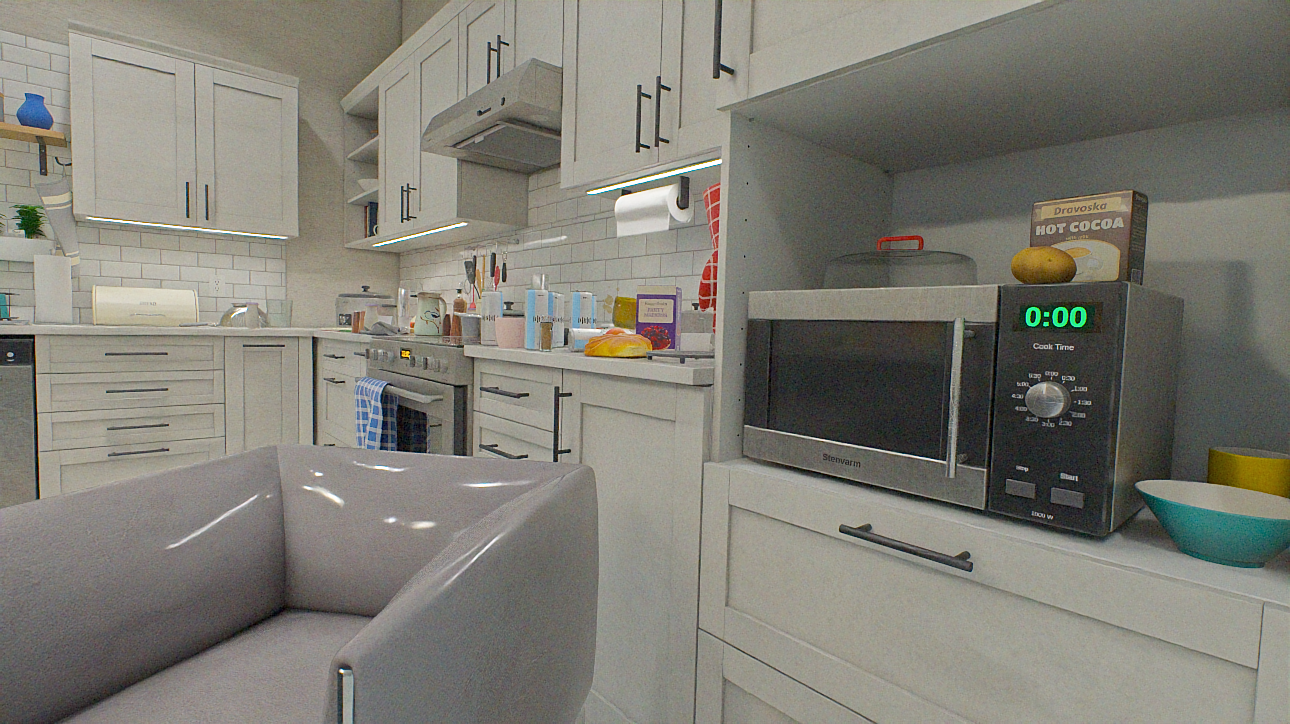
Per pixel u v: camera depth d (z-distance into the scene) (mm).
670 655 1140
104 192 2696
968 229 1293
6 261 2727
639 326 1441
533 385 1510
